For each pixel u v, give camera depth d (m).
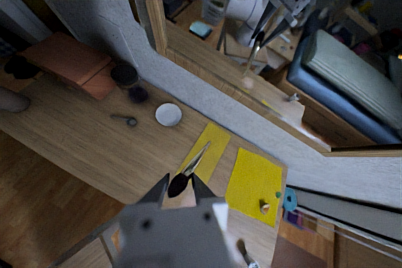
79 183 0.866
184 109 0.476
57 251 0.716
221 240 0.059
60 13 0.376
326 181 0.486
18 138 0.311
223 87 0.244
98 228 0.716
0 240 0.661
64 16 0.382
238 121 0.427
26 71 0.937
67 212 0.794
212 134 0.464
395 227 0.372
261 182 0.450
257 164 0.473
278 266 1.003
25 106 0.334
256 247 0.370
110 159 0.353
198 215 0.076
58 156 0.322
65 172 0.866
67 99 0.378
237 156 0.462
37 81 0.372
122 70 0.326
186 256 0.051
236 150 0.471
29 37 0.854
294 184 0.747
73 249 0.567
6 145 0.821
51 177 0.834
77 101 0.384
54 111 0.357
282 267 1.008
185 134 0.441
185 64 0.240
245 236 0.374
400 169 0.247
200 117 0.482
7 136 0.840
